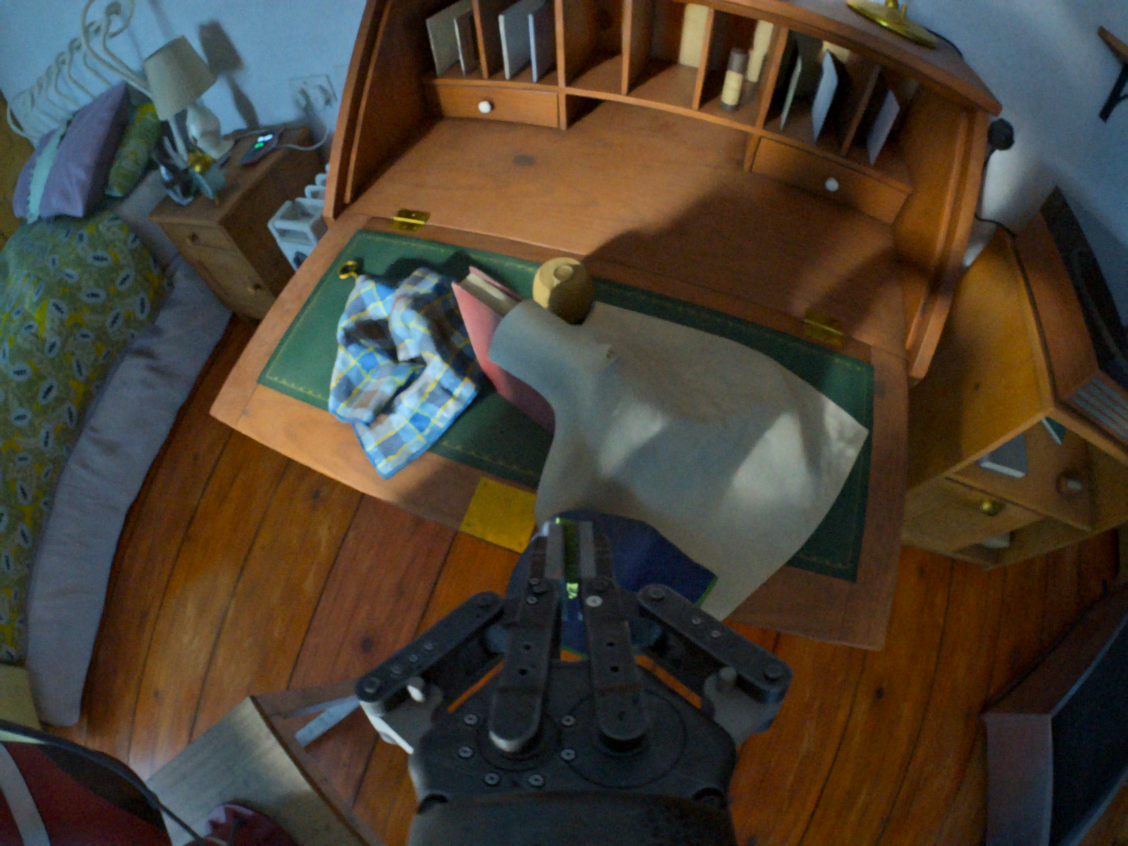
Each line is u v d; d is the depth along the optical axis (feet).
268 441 1.415
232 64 2.603
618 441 1.017
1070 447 2.226
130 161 2.694
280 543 3.689
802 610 1.162
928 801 2.383
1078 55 0.707
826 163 1.715
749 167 1.917
